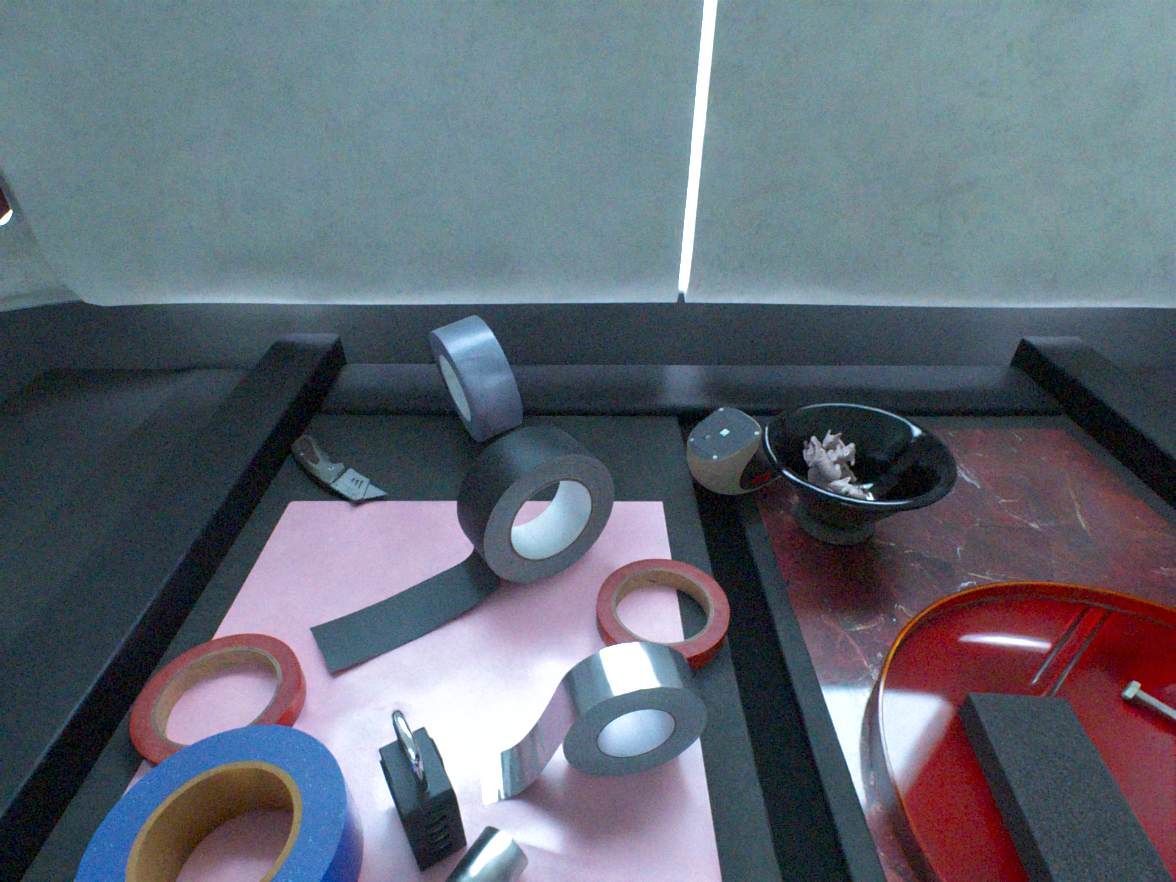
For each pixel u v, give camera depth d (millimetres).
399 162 771
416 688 478
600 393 809
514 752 432
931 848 383
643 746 418
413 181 784
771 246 842
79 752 416
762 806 411
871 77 732
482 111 745
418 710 463
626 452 727
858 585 564
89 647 453
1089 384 775
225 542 588
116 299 856
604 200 807
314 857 338
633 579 549
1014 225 820
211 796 381
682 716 399
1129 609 530
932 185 795
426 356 1002
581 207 810
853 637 518
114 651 452
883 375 854
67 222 792
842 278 866
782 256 849
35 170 757
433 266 844
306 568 575
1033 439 752
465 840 385
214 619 529
